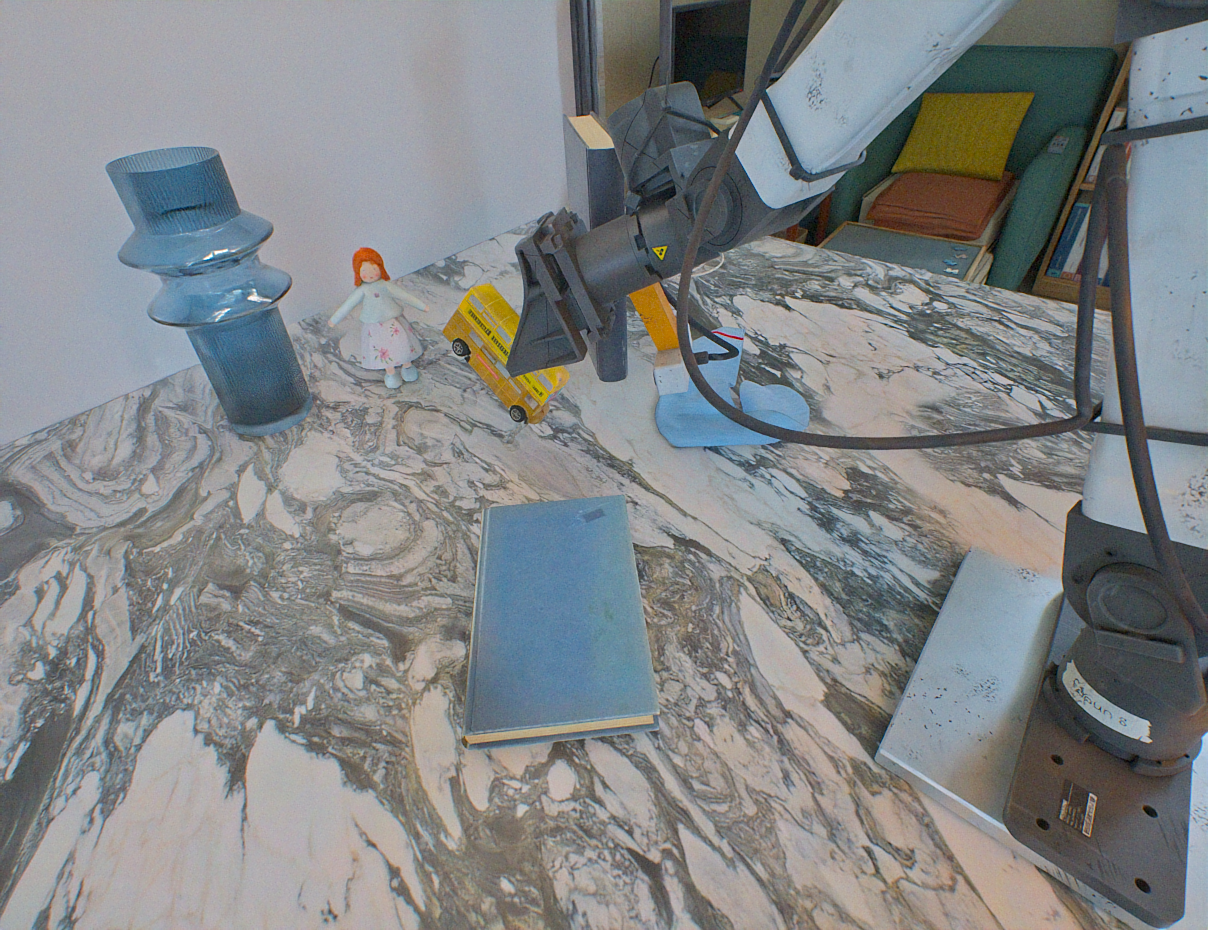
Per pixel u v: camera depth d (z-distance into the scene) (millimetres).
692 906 317
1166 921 289
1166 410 267
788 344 750
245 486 584
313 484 582
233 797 367
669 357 516
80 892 334
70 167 614
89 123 614
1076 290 2548
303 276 829
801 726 387
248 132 721
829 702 399
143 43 625
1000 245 2162
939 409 638
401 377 715
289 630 457
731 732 386
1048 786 333
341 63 774
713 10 1787
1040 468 563
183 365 752
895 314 799
